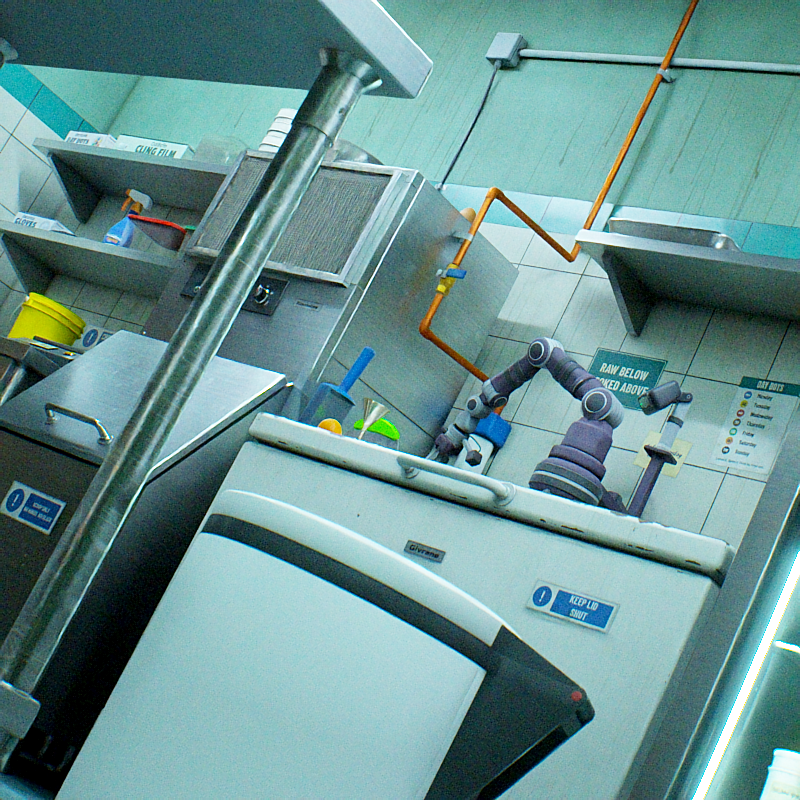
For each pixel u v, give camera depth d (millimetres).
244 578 1152
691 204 3994
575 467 3048
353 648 1121
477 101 4635
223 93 5317
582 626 2575
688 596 2509
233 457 3396
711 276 3616
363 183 3809
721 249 3541
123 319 4896
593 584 2613
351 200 3796
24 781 3108
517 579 2696
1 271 5273
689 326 3776
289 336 3646
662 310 3846
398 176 3740
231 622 1134
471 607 1165
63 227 5067
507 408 3914
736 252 3514
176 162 4740
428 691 1137
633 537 2621
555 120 4422
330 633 1122
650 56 4350
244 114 5187
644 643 2498
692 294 3755
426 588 1149
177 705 1110
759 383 3578
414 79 1468
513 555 2730
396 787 1115
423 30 4957
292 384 3508
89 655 3140
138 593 3226
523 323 4050
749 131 4035
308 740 1092
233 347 3722
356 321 3637
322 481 3058
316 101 1435
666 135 4175
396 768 1116
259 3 1440
